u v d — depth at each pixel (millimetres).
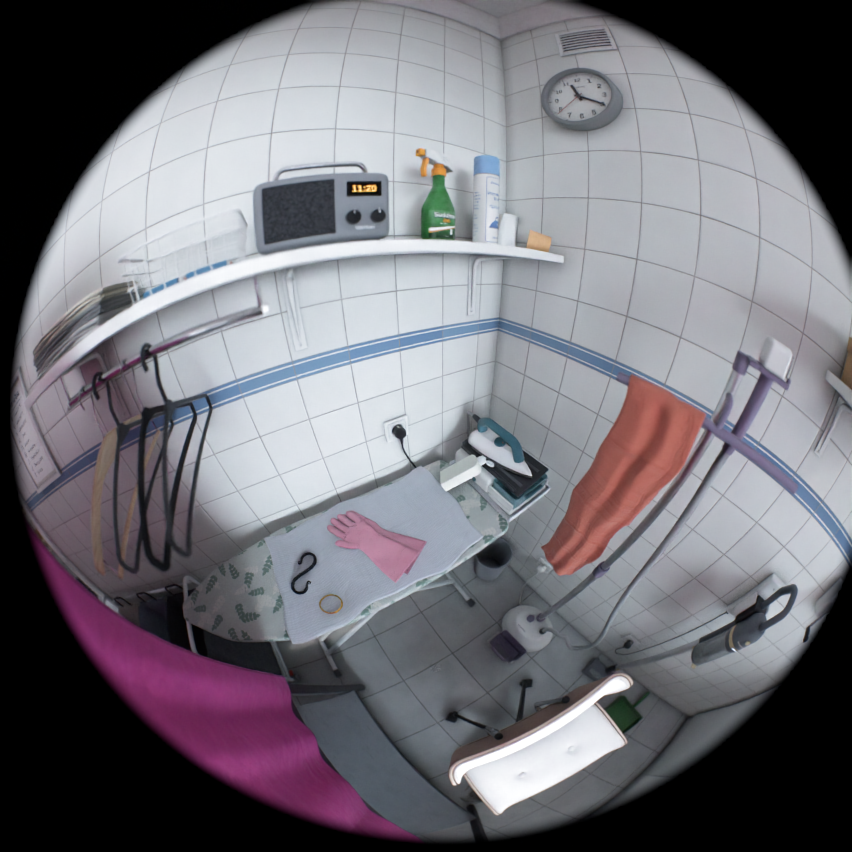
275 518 733
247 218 344
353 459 825
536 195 574
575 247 565
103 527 268
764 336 239
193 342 393
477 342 901
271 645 801
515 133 492
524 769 215
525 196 604
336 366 648
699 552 451
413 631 1084
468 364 927
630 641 674
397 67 244
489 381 1040
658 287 430
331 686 523
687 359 427
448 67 284
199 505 535
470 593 1282
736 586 310
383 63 220
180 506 491
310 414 664
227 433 532
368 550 652
